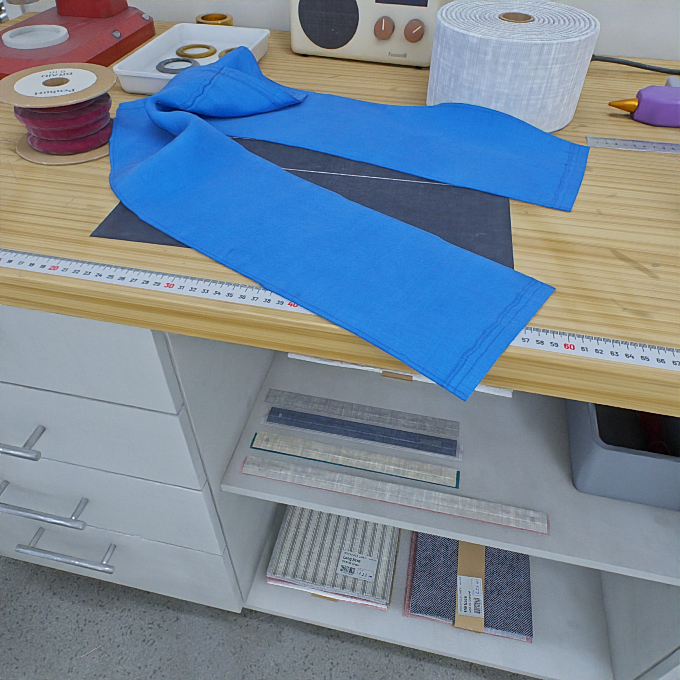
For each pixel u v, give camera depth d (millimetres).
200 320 426
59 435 678
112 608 1117
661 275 445
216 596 956
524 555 1060
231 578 898
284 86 720
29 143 583
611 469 694
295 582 1010
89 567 864
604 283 437
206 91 613
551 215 508
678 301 422
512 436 818
